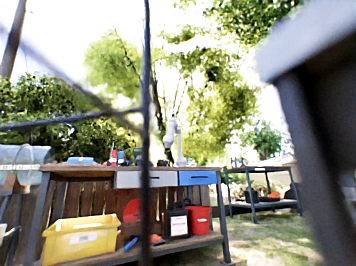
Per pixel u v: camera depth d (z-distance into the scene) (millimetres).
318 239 191
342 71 212
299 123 217
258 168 2874
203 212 1392
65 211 1606
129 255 1053
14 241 1308
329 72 224
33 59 151
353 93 201
